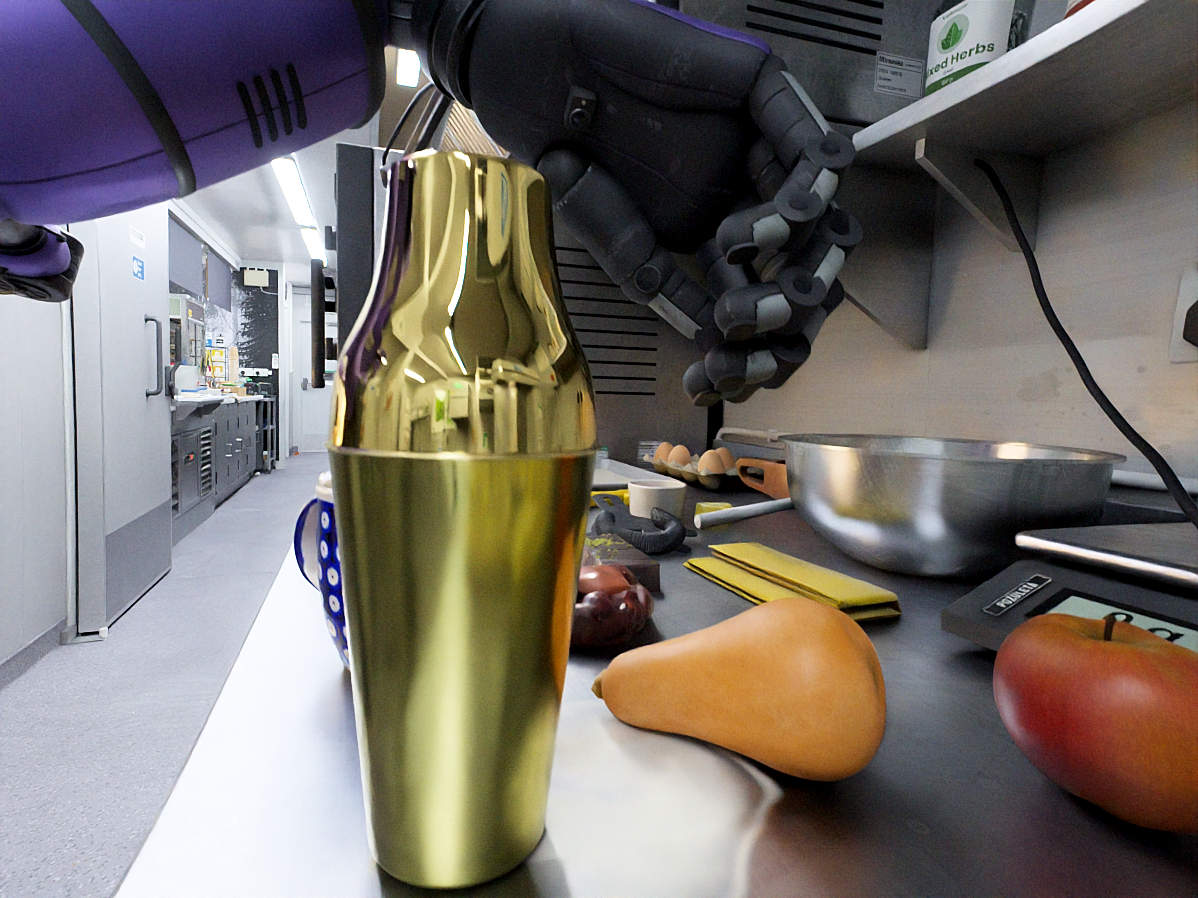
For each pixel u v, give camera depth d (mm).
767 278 382
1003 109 612
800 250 331
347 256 1127
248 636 392
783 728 238
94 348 2659
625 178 407
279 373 7982
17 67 281
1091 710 233
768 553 555
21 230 1036
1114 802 240
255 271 7772
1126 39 517
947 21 661
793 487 613
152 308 3304
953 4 700
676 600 474
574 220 415
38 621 2468
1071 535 427
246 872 205
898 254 850
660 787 251
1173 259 623
